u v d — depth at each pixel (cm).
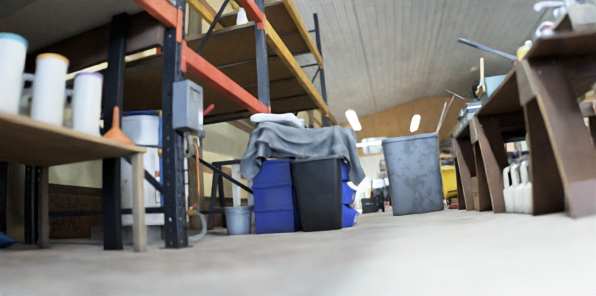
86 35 172.5
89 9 155.1
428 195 327.0
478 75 1324.6
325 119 604.1
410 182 333.1
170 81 161.2
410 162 335.3
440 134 1635.3
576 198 92.2
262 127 237.4
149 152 196.5
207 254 117.5
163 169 153.9
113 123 138.3
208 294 54.2
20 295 48.1
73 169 255.3
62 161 147.1
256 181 236.0
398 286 49.6
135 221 133.9
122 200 189.0
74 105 119.0
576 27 100.3
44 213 149.9
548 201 122.3
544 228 85.5
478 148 207.4
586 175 93.8
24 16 148.7
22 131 94.4
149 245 167.9
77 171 259.2
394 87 1433.3
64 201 241.8
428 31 1003.6
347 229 203.9
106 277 70.8
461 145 269.7
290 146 236.4
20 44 91.0
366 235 148.1
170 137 155.8
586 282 33.1
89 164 273.2
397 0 803.8
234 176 442.7
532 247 62.0
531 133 122.2
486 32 981.4
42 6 144.6
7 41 87.4
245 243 158.3
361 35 936.5
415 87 1504.0
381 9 829.3
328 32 880.0
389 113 1714.8
